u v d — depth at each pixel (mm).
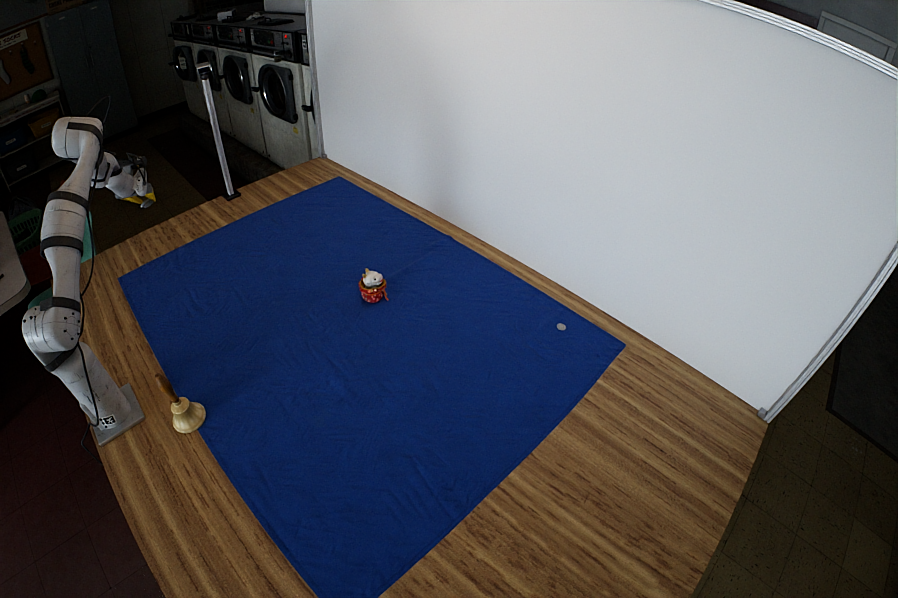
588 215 1068
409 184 1519
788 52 555
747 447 869
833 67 508
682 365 1049
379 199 1564
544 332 1116
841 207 613
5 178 3396
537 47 916
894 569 1211
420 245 1366
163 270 1247
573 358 1057
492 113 1114
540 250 1245
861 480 1573
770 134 657
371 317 1133
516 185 1187
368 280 1124
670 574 677
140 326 1072
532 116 1033
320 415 915
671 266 964
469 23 1002
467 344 1079
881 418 1835
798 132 615
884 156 510
